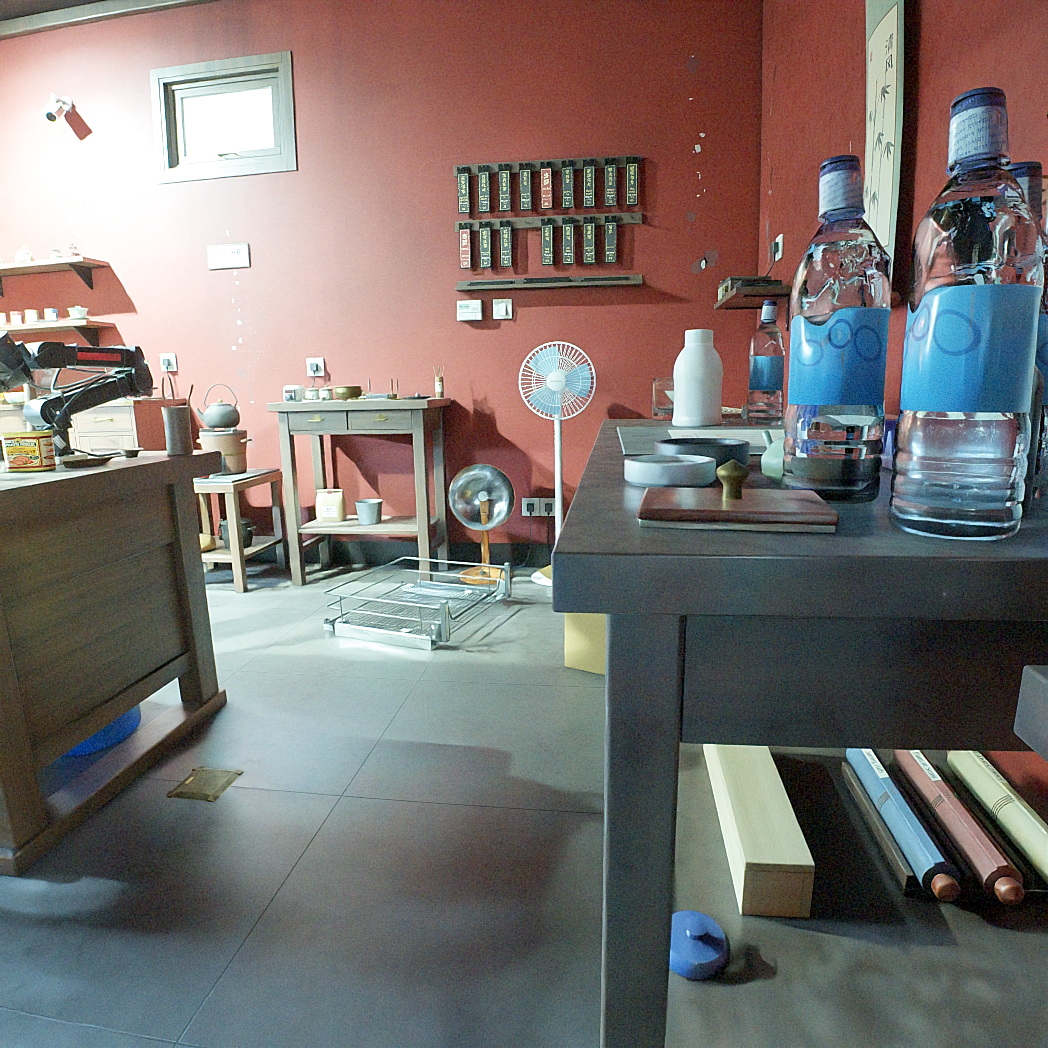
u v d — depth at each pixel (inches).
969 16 42.23
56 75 121.69
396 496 129.55
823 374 19.09
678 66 108.56
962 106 14.10
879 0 53.29
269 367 127.74
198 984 37.94
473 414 124.54
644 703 16.43
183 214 123.99
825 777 38.16
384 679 80.35
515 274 118.65
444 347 122.79
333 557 133.74
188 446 66.00
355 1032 35.09
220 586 119.44
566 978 38.55
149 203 124.39
